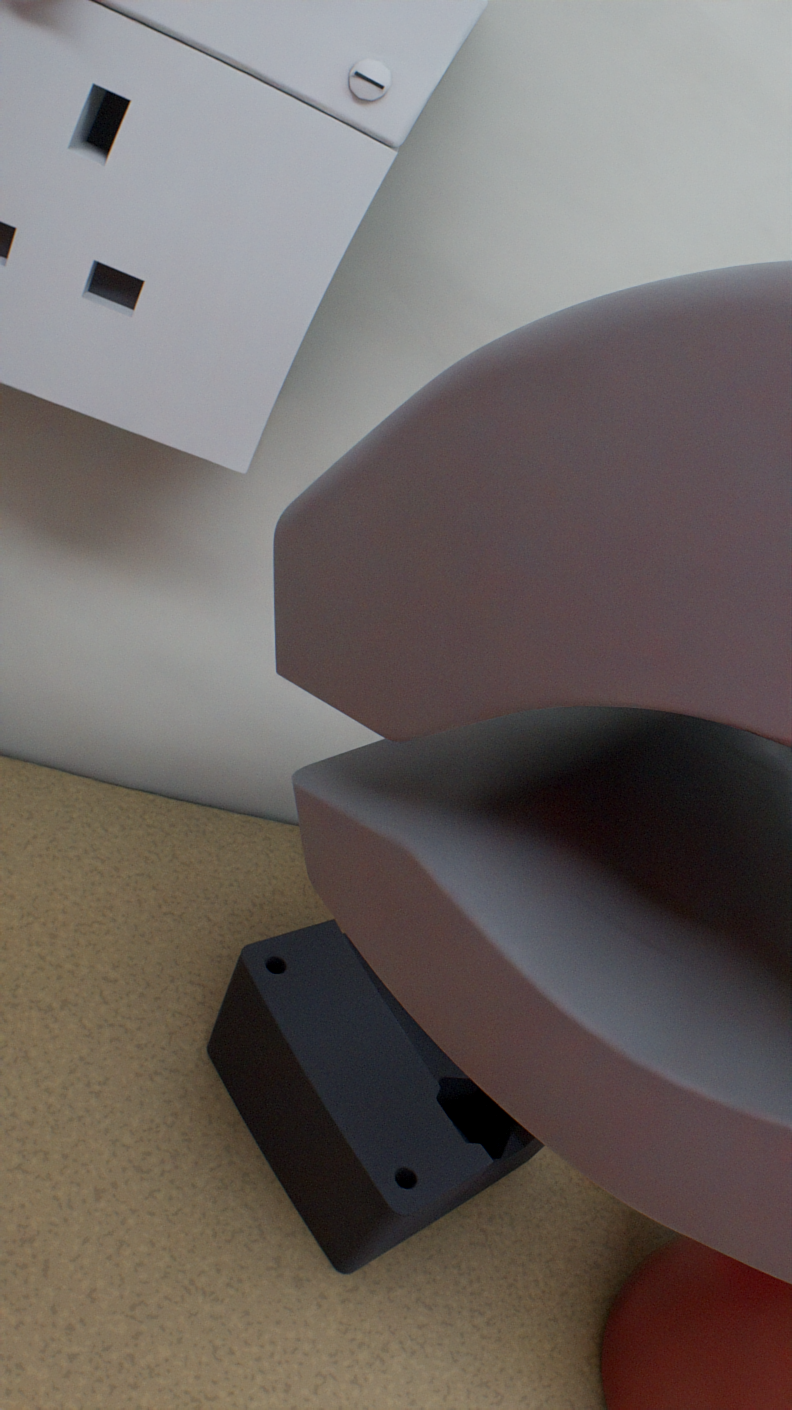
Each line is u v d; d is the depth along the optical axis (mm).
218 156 95
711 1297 137
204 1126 140
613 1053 54
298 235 107
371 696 63
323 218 107
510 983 59
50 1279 97
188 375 112
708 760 97
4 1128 110
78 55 77
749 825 88
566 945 62
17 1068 119
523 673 52
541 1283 161
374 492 59
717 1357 128
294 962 145
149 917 165
